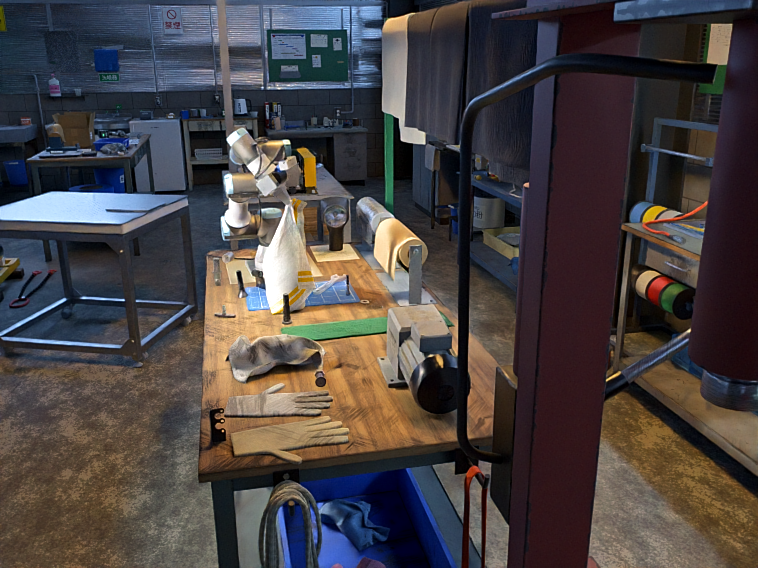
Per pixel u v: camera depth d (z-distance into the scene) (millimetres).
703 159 3327
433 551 1868
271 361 1752
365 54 9148
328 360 1813
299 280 2105
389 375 1685
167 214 3894
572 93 719
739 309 503
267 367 1723
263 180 2012
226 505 1377
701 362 535
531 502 866
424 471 2383
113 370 3670
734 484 2650
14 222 3551
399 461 1435
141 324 4308
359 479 2210
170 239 6353
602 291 798
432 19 2086
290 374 1734
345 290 2352
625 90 731
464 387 887
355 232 6555
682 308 3544
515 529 911
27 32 8224
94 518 2483
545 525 882
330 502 2071
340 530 1994
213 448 1406
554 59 560
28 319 4087
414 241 2173
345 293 2322
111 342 4036
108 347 3679
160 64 8642
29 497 2605
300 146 9264
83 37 8368
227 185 2278
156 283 5100
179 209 4058
